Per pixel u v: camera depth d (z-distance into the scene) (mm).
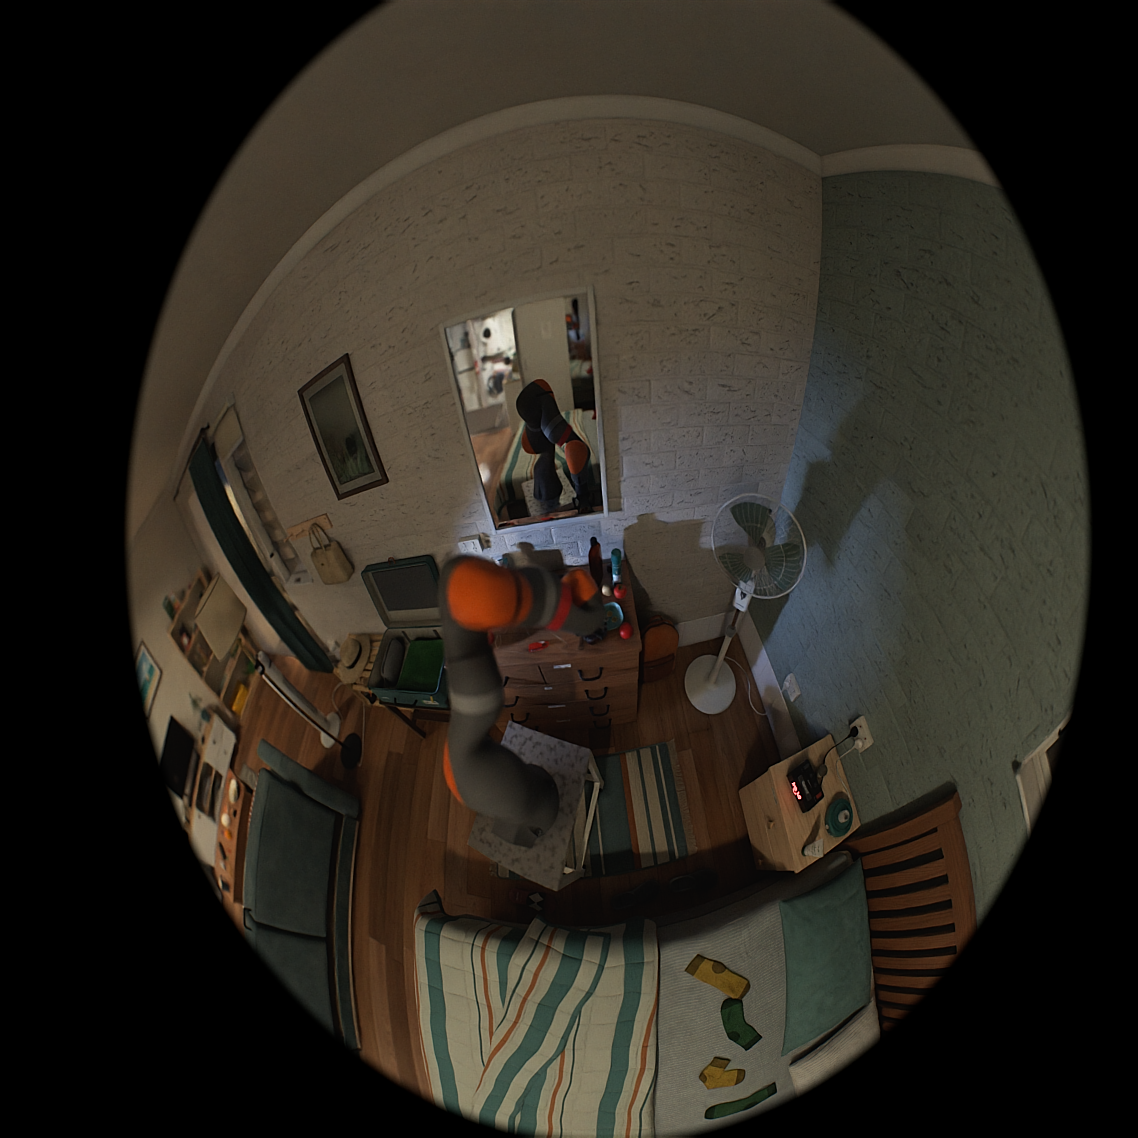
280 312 466
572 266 735
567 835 735
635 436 1093
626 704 1406
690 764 1422
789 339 896
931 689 434
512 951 491
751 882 898
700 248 720
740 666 1795
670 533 1385
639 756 1485
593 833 1201
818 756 872
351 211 409
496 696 557
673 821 1210
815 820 699
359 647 1434
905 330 437
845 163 343
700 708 1628
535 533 1292
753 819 1000
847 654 879
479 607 493
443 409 924
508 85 275
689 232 690
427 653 1363
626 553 1422
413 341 763
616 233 688
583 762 911
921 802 349
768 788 906
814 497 1071
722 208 635
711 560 1526
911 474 538
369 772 1281
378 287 617
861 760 707
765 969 358
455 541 1260
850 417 782
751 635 1759
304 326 560
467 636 569
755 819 981
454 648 542
